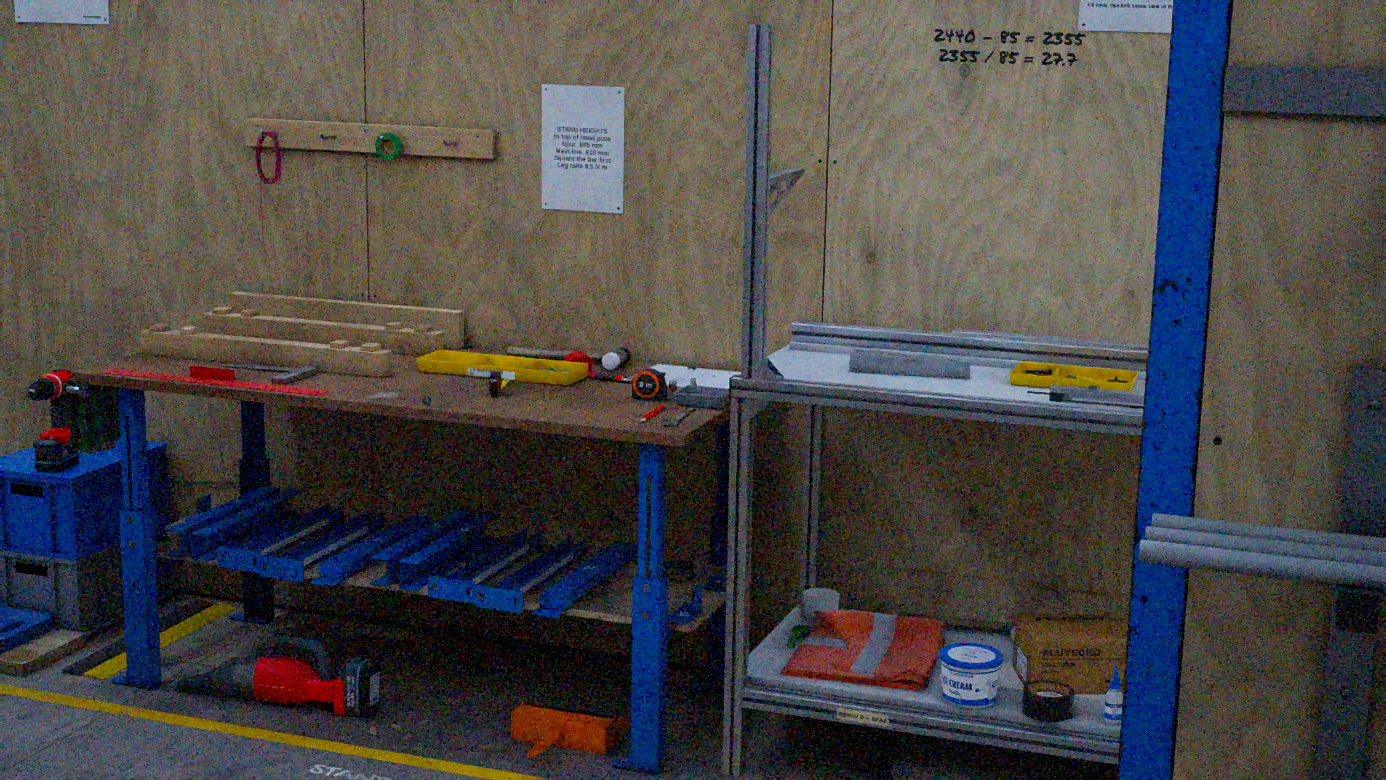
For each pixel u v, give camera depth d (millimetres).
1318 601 1728
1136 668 1798
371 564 4428
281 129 4783
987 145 4195
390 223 4749
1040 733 3726
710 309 4497
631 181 4503
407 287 4768
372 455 4900
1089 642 3863
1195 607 1768
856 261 4350
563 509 4738
